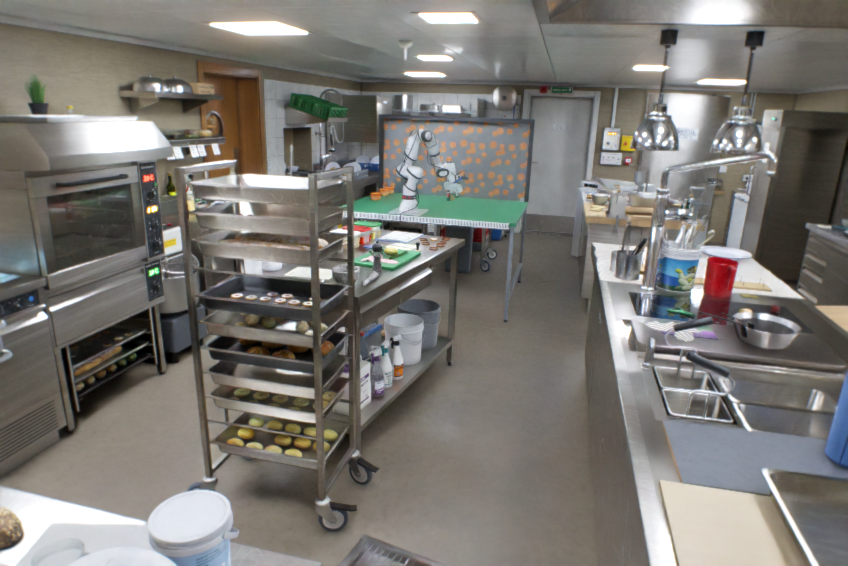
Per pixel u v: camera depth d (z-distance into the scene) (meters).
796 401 1.780
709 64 4.639
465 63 5.447
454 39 3.748
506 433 3.128
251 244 2.144
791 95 7.179
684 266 2.667
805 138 5.766
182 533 0.893
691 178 7.667
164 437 2.976
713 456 1.358
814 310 2.511
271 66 5.896
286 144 7.121
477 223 4.613
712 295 2.667
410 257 3.146
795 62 4.185
